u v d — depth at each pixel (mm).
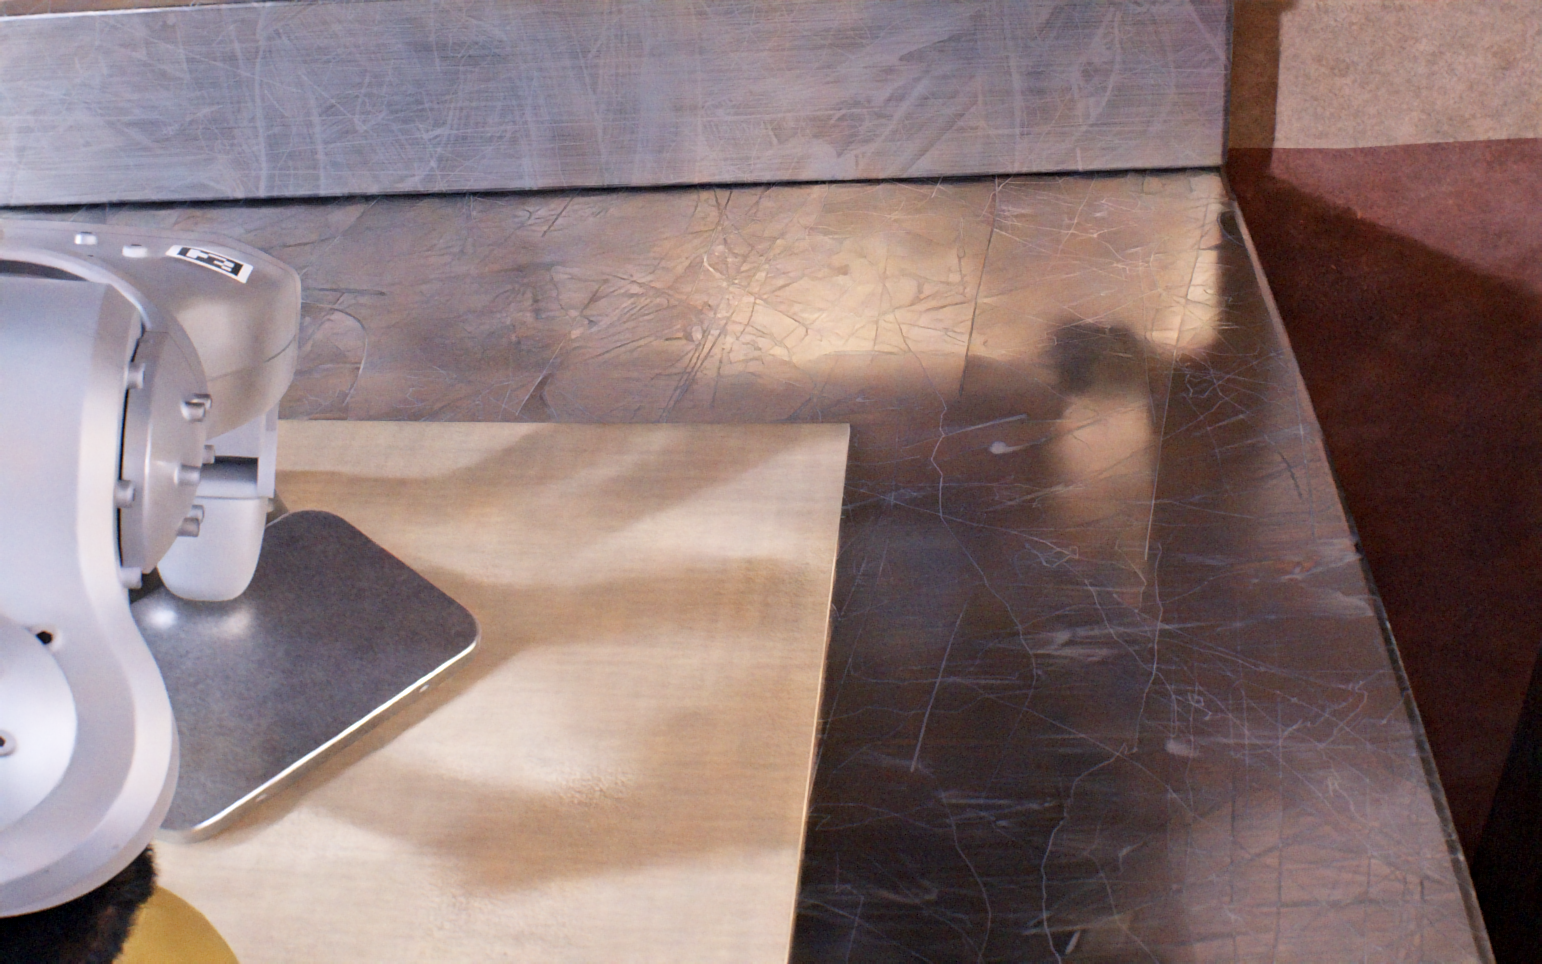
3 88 643
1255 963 331
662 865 363
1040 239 608
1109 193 635
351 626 417
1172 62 625
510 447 509
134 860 263
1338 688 404
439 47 629
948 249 606
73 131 651
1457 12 632
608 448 506
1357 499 750
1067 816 374
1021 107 636
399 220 645
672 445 506
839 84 633
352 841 371
